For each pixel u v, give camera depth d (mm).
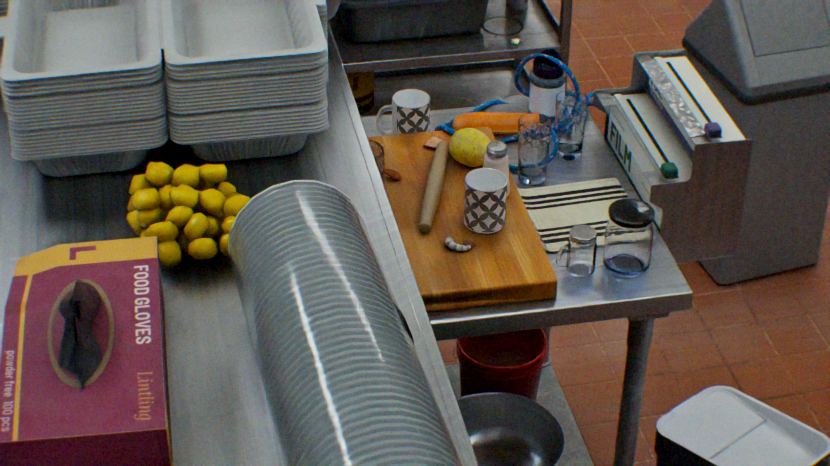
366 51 4379
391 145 3095
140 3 1522
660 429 3116
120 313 1170
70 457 1064
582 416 3880
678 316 4224
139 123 1414
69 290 1193
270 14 1554
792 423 3099
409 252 2788
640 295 2756
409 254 2783
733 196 2911
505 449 3406
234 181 1453
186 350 1243
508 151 3161
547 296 2738
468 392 3488
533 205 2986
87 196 1430
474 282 2714
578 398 3939
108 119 1404
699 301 4283
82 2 1560
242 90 1416
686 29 4225
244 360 1233
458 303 2709
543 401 3558
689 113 2928
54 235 1377
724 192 2901
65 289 1194
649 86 3151
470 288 2700
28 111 1384
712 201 2908
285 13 1552
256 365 1228
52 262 1226
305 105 1440
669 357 4077
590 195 3018
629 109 3101
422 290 2694
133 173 1464
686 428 3125
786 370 4032
